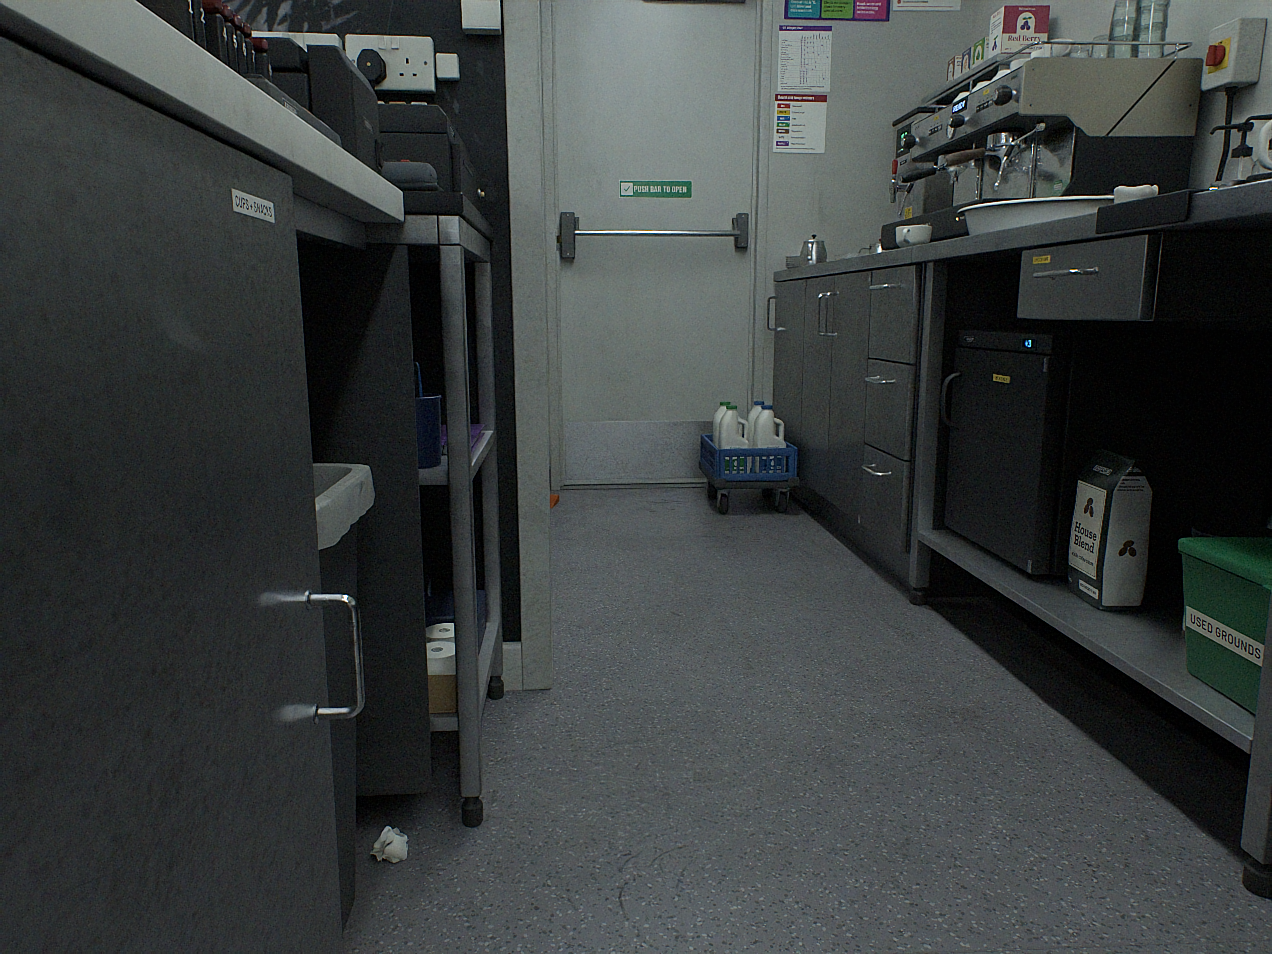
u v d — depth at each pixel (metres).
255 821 0.624
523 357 1.701
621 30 3.594
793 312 3.439
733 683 1.854
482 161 1.642
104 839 0.427
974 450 2.106
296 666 0.719
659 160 3.693
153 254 0.484
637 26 3.596
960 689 1.827
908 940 1.107
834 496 2.943
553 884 1.212
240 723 0.598
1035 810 1.391
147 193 0.479
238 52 0.846
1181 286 1.366
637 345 3.821
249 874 0.613
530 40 1.603
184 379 0.519
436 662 1.348
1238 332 1.799
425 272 1.669
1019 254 1.917
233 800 0.585
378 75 1.550
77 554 0.405
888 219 3.747
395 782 1.317
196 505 0.532
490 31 1.586
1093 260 1.484
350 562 1.078
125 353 0.451
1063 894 1.195
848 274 2.764
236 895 0.589
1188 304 1.372
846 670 1.921
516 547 1.776
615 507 3.498
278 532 0.679
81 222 0.414
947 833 1.329
